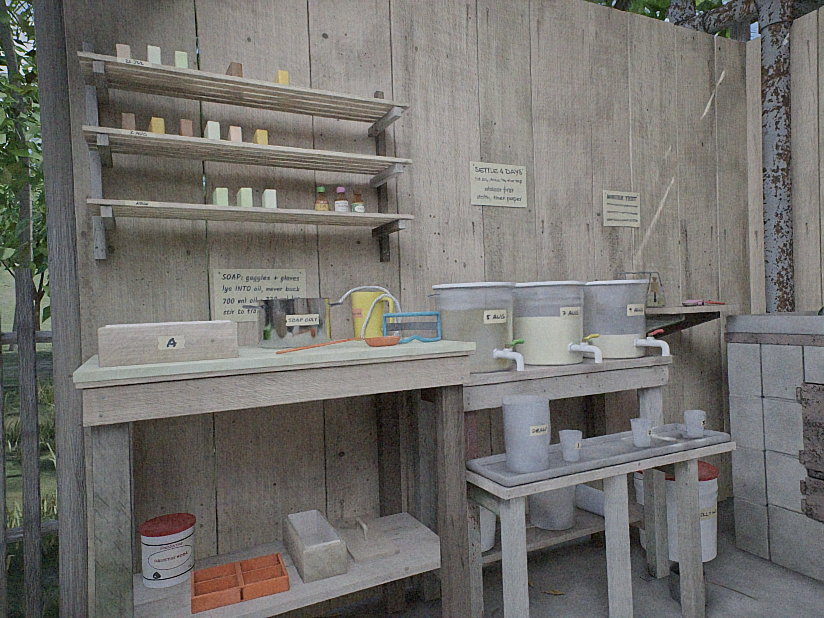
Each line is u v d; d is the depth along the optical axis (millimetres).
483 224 2057
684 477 1688
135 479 1535
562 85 2225
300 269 1738
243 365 1155
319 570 1372
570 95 2243
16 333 1666
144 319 1547
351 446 1815
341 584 1347
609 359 1891
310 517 1614
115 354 1114
